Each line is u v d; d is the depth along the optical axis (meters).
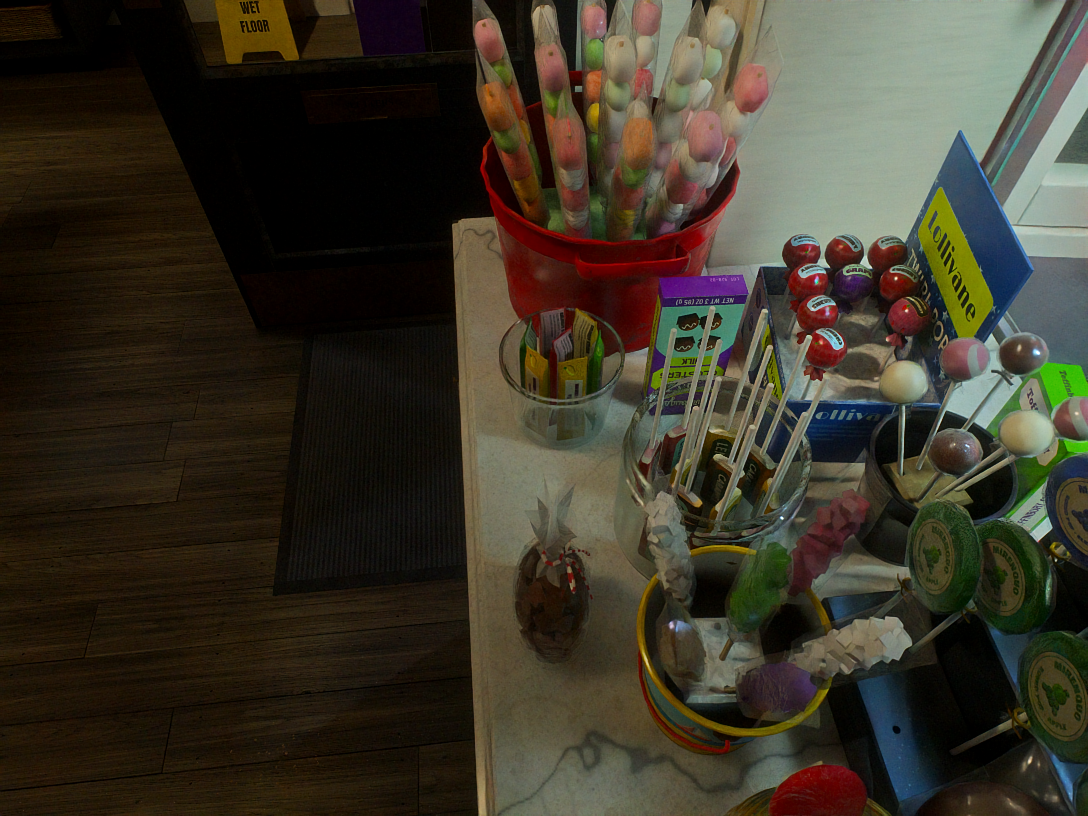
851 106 0.682
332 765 1.503
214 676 1.610
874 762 0.472
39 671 1.618
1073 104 0.719
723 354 0.637
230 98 1.656
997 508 0.536
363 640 1.657
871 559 0.604
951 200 0.582
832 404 0.595
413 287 2.149
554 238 0.619
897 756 0.464
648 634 0.501
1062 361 0.756
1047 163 0.770
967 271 0.556
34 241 2.469
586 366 0.600
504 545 0.613
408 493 1.877
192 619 1.687
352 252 2.032
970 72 0.667
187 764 1.505
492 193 0.643
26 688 1.596
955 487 0.540
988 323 0.526
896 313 0.595
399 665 1.623
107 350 2.178
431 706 1.571
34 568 1.764
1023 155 0.732
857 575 0.596
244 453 1.959
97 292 2.323
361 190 1.892
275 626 1.677
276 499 1.875
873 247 0.641
